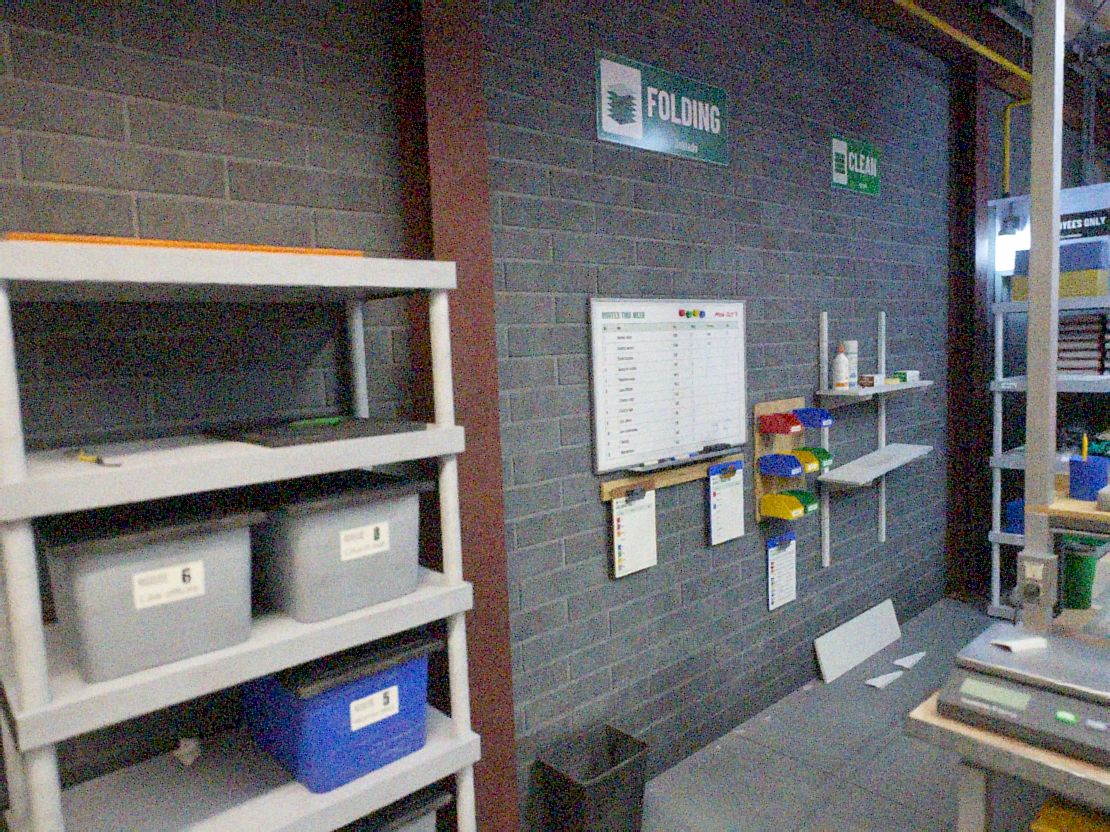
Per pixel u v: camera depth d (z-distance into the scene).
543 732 2.517
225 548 1.377
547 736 2.530
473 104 2.048
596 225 2.586
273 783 1.589
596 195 2.578
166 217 1.693
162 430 1.706
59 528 1.346
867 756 3.004
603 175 2.601
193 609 1.352
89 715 1.218
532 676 2.475
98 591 1.254
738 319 3.125
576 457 2.566
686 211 2.900
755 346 3.247
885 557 4.155
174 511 1.435
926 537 4.507
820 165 3.539
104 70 1.602
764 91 3.212
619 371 2.665
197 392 1.752
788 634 3.517
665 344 2.824
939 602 4.657
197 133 1.730
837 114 3.621
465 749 1.721
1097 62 5.514
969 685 1.495
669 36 2.795
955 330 4.636
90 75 1.586
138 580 1.290
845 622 3.882
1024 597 1.754
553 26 2.422
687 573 2.996
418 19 2.081
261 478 1.387
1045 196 1.754
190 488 1.306
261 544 1.598
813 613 3.661
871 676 3.698
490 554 2.149
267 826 1.445
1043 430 1.800
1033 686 1.452
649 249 2.769
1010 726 1.398
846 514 3.842
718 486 3.054
